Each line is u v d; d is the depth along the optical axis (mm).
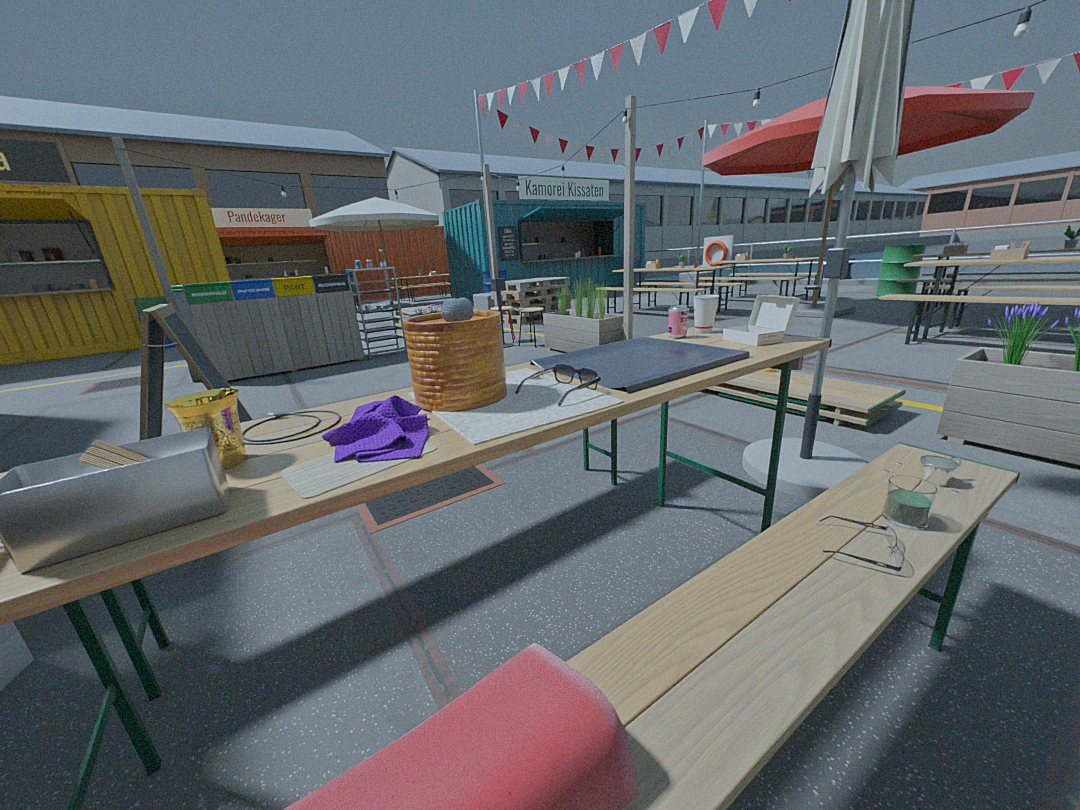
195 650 1322
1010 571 1421
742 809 867
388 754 544
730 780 515
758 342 1355
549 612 1369
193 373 4786
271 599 1506
